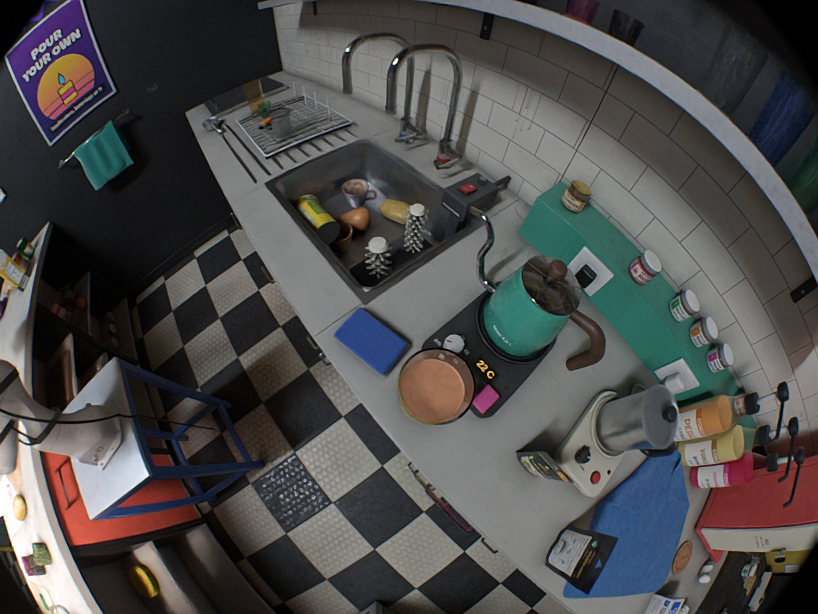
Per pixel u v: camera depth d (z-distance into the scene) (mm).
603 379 453
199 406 1202
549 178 556
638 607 214
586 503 349
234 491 1035
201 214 1502
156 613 342
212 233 1667
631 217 439
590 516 337
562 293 336
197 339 1366
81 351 781
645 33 183
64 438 283
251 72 1033
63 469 336
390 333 452
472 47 453
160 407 1163
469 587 889
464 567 943
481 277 470
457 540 1011
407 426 409
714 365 329
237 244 1677
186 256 1615
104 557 306
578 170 482
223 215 1644
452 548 992
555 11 269
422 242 727
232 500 1012
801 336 147
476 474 379
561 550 290
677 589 207
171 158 1079
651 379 454
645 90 258
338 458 1168
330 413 1260
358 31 629
